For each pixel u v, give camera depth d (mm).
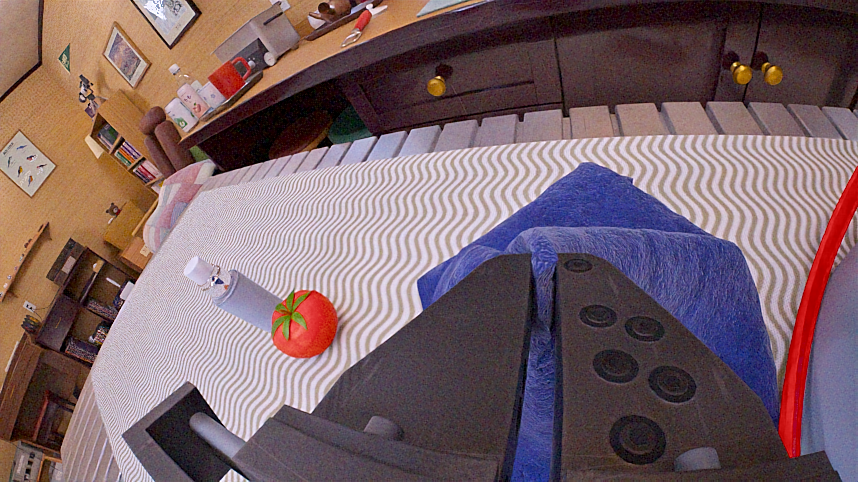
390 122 616
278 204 423
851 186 85
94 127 1689
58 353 1505
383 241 284
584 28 352
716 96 340
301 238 344
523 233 107
